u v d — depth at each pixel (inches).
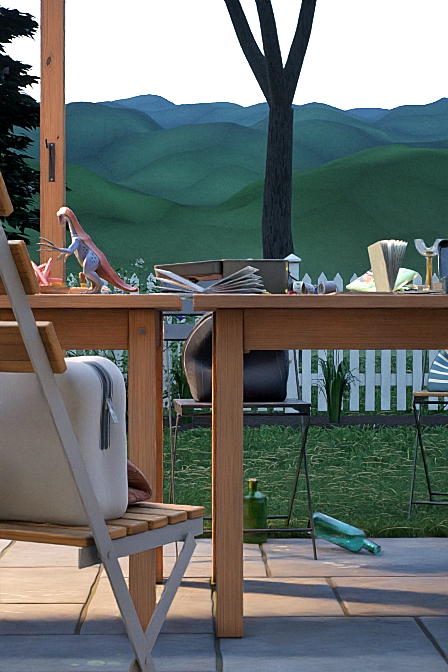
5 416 56.54
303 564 141.49
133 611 55.60
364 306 106.10
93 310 107.81
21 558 145.00
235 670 98.08
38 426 56.10
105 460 57.51
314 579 133.26
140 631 56.11
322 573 136.35
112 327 107.87
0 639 107.71
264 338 108.20
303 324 108.27
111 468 57.76
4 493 56.68
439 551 149.75
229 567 107.99
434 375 169.29
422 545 153.70
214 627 112.74
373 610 118.58
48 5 193.65
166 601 58.57
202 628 111.73
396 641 107.01
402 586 129.62
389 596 124.90
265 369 147.82
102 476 57.19
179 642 106.69
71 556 146.37
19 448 56.20
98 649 104.29
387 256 108.51
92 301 105.53
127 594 55.17
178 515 59.96
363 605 120.78
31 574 135.74
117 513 58.10
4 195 47.02
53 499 55.90
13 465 56.24
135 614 55.74
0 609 119.03
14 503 56.74
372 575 135.36
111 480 57.69
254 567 139.71
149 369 107.66
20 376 56.80
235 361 107.84
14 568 139.10
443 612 117.79
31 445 56.10
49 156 193.75
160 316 130.93
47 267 115.23
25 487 56.17
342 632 110.20
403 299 106.18
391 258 108.27
